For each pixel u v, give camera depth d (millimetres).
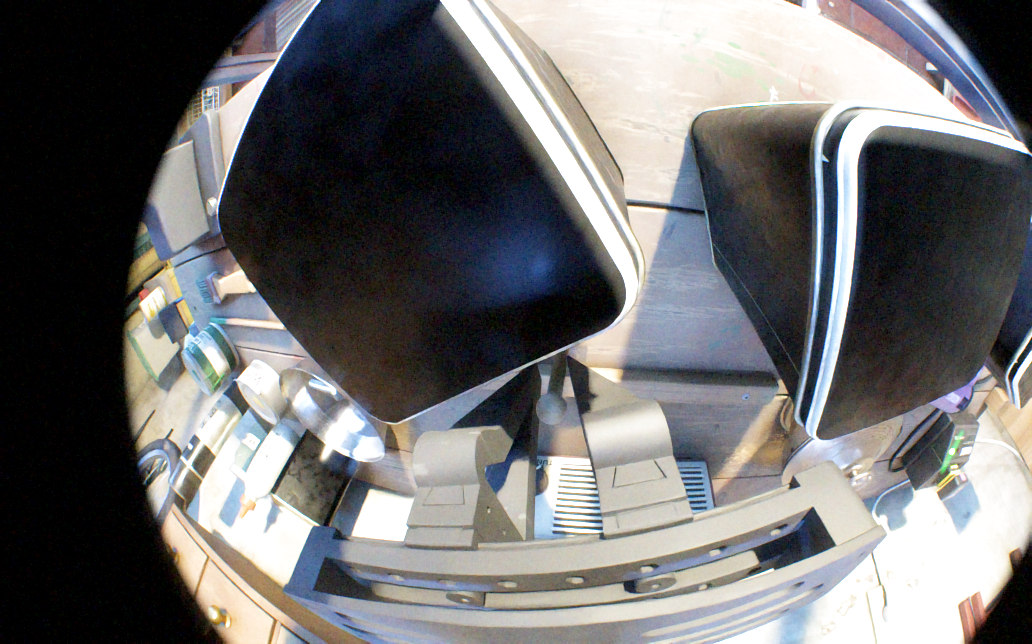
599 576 55
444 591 68
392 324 67
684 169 159
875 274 52
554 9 104
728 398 247
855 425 84
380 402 85
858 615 281
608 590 68
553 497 277
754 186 89
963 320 55
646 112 141
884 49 478
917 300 54
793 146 56
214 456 237
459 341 69
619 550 56
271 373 283
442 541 59
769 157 71
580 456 321
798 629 294
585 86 133
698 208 172
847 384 72
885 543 371
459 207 50
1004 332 83
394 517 420
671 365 246
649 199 171
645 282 204
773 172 72
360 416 296
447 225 52
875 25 426
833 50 97
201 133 85
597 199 52
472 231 53
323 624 196
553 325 65
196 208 119
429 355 72
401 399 83
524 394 120
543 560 55
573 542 62
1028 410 176
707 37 110
